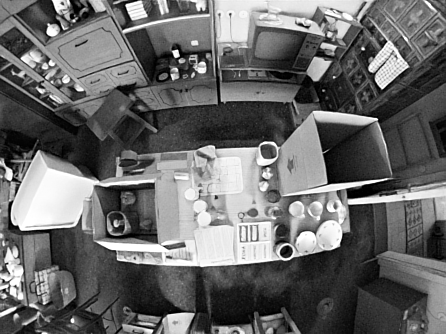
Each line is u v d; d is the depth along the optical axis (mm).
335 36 1119
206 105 1891
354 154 688
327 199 934
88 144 1755
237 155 974
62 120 1472
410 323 632
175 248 848
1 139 1102
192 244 861
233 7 991
